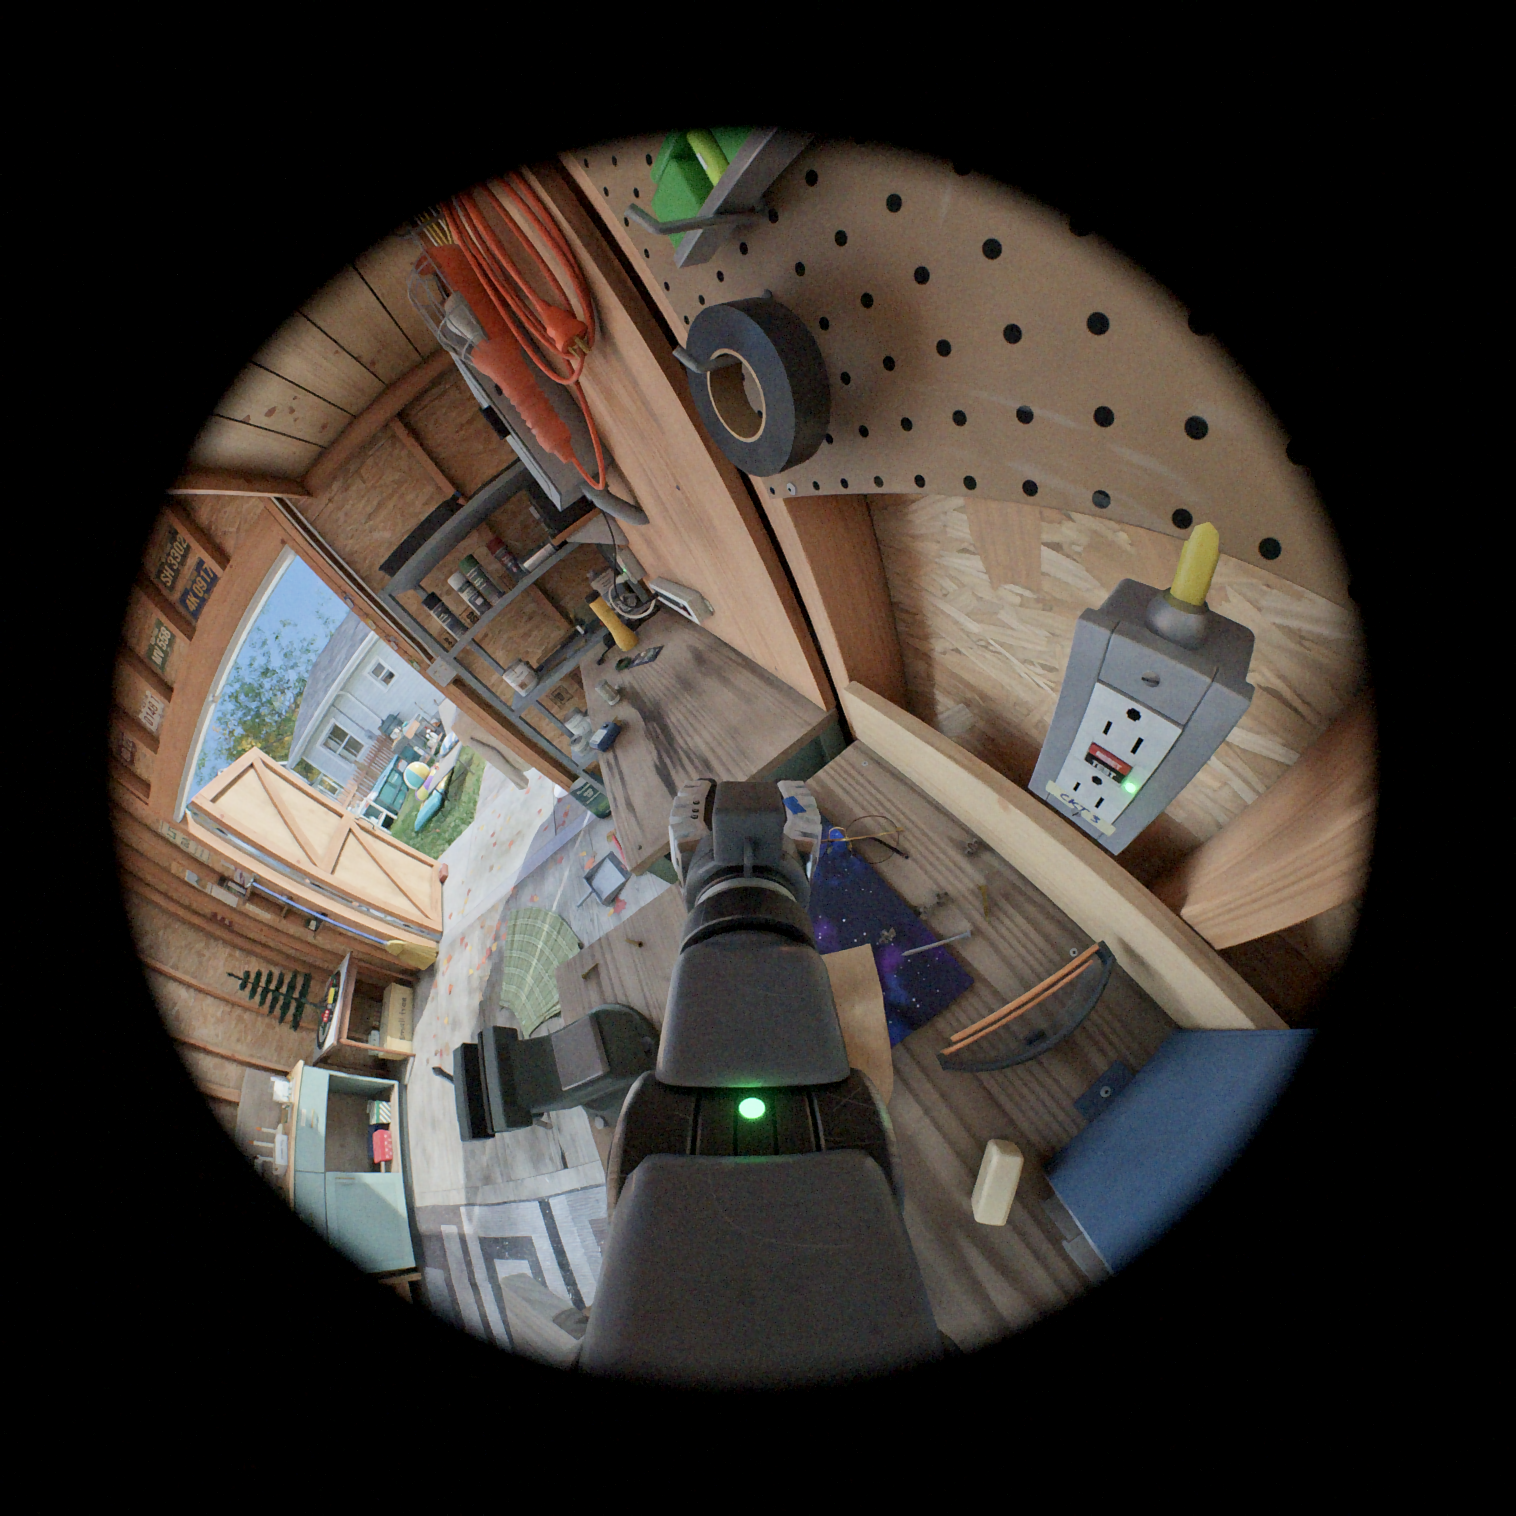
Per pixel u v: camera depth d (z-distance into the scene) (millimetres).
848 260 52
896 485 128
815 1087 53
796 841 149
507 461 977
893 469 122
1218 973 87
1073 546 146
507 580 1252
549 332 153
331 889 1461
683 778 536
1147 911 134
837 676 409
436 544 786
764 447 122
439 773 3589
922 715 461
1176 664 57
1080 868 178
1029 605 207
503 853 2342
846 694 371
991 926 248
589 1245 589
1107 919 169
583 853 1915
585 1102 249
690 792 199
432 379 590
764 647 518
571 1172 819
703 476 274
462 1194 784
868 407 104
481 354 195
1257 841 77
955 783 281
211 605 477
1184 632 55
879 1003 245
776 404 97
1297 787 58
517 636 1405
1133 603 74
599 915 1592
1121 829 106
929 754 292
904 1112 189
